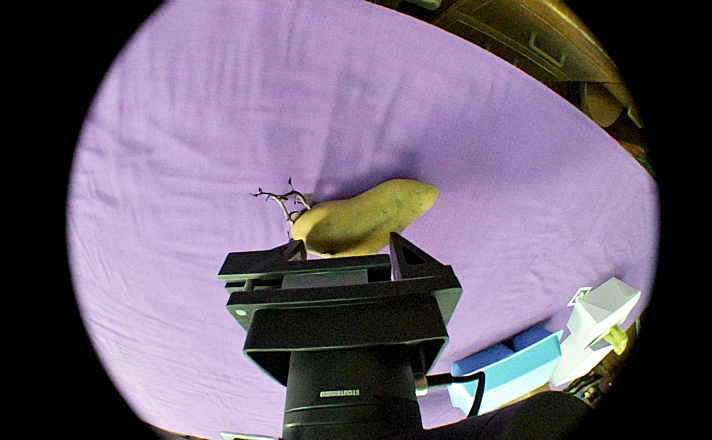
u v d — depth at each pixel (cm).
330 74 14.7
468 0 31.2
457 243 23.4
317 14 12.7
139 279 20.7
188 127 14.9
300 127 16.2
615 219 26.0
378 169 18.6
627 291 29.7
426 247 23.1
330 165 17.9
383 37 13.9
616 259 31.2
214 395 34.8
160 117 14.1
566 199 22.7
